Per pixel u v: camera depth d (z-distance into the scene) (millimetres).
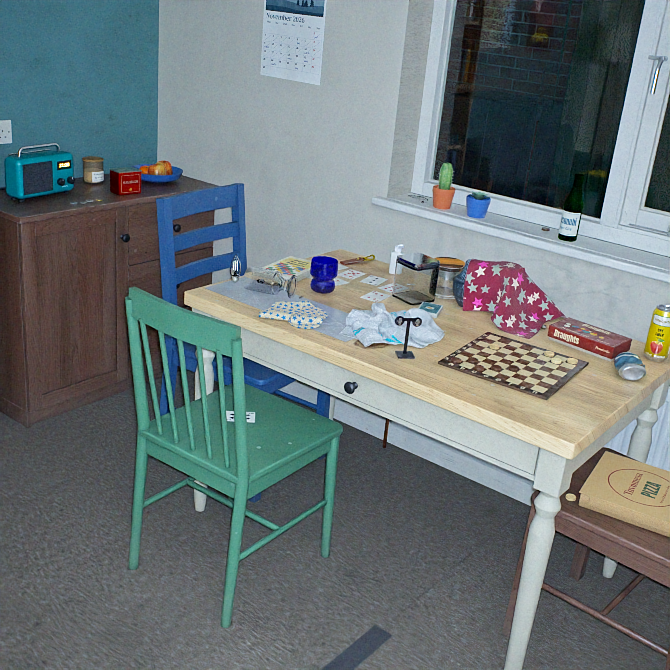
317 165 3336
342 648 2355
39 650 2250
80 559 2605
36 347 3189
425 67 3115
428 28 3057
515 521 3002
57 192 3261
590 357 2406
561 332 2469
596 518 2220
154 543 2708
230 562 2322
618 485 2299
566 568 2778
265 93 3407
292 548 2748
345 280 2837
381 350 2320
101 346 3442
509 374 2228
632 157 2744
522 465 2063
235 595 2517
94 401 3533
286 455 2374
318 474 3172
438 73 3099
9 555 2593
